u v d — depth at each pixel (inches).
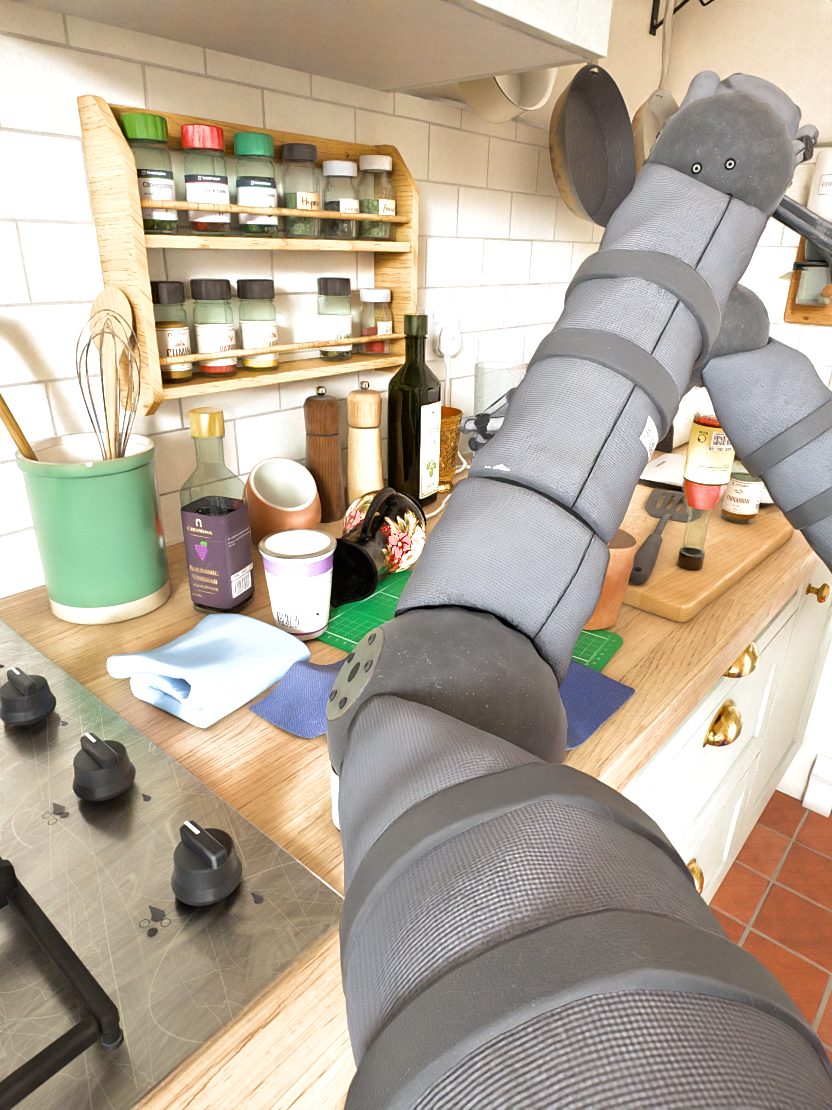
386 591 30.60
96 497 25.72
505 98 37.99
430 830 6.44
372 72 33.51
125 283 28.29
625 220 13.36
